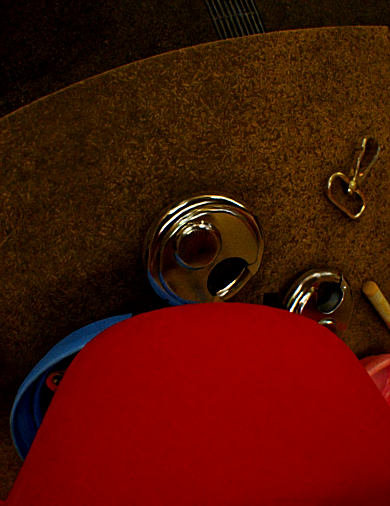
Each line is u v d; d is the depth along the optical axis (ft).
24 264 0.456
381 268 0.705
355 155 0.573
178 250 0.440
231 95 0.476
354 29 0.496
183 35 2.845
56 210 0.450
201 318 0.172
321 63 0.501
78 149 0.433
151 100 0.443
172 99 0.452
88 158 0.442
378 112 0.571
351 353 0.173
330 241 0.624
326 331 0.185
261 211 0.555
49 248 0.463
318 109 0.528
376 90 0.554
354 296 0.700
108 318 0.511
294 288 0.577
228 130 0.493
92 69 2.703
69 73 2.644
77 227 0.468
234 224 0.465
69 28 2.476
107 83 0.415
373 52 0.525
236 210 0.464
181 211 0.437
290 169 0.548
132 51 2.759
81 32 2.530
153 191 0.488
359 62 0.523
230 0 2.831
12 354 0.491
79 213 0.463
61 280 0.484
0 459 0.548
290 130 0.525
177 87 0.448
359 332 0.751
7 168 0.406
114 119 0.436
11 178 0.412
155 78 0.433
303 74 0.499
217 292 0.532
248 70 0.470
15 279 0.458
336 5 3.167
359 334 0.754
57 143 0.420
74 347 0.413
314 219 0.595
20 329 0.483
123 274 0.513
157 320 0.178
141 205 0.489
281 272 0.608
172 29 2.790
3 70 2.403
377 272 0.704
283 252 0.595
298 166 0.551
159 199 0.495
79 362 0.167
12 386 0.508
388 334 0.807
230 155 0.507
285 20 3.075
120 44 2.697
